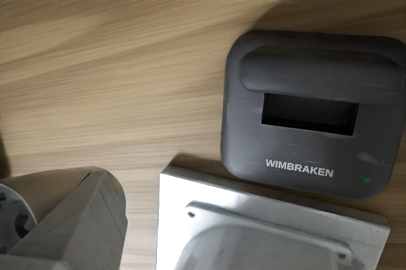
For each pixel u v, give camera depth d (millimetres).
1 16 269
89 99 270
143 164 276
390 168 187
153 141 265
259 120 199
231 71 194
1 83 295
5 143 321
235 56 191
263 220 239
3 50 281
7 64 285
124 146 276
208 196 247
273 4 201
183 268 216
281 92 151
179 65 235
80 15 246
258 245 218
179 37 227
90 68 259
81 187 83
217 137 245
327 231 225
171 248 277
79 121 282
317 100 201
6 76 290
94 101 269
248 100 197
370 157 186
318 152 194
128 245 317
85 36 251
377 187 191
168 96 246
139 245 312
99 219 79
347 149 188
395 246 231
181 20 223
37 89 284
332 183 198
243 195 237
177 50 231
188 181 248
